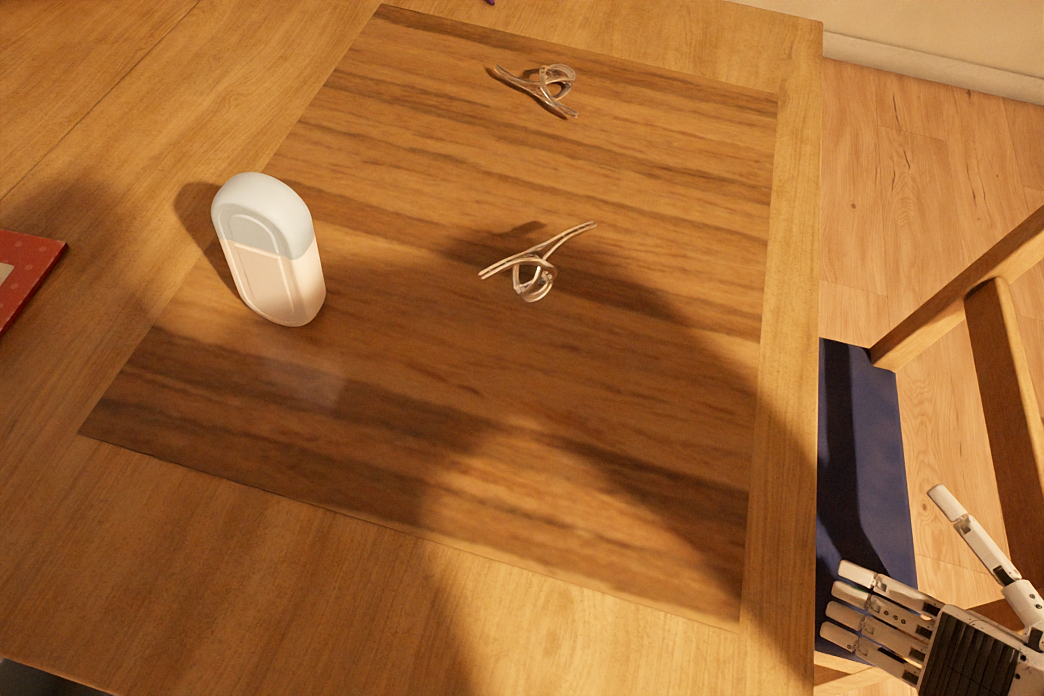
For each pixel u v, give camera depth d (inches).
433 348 21.32
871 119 78.63
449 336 21.61
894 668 23.01
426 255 23.40
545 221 24.71
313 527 17.98
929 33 80.16
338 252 23.19
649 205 25.56
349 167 25.51
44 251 22.06
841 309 62.43
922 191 72.32
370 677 16.11
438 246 23.67
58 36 28.63
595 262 23.79
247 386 20.10
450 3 32.17
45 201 23.55
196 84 27.57
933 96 82.06
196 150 25.47
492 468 19.23
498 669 16.41
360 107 27.46
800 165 27.53
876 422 33.86
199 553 17.40
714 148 27.66
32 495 17.91
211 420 19.42
